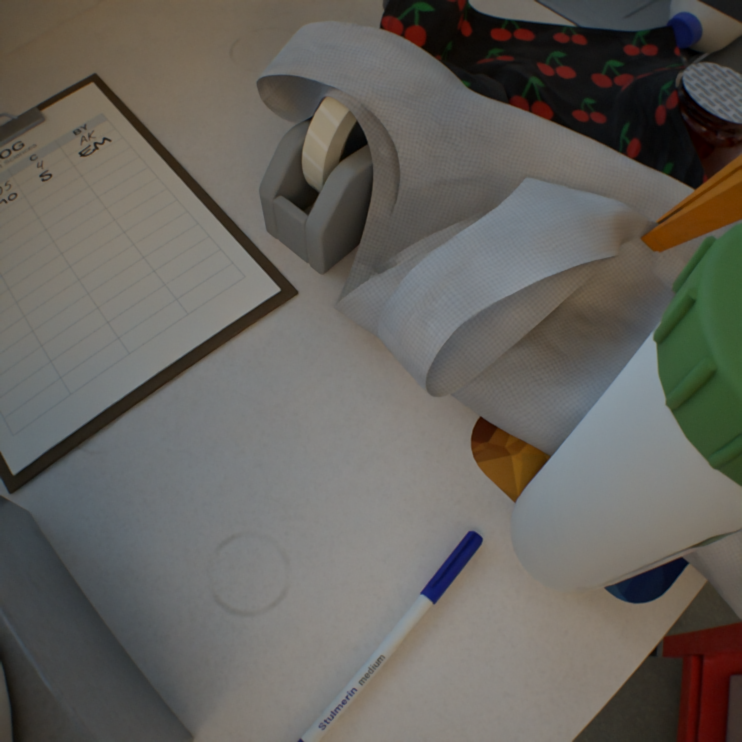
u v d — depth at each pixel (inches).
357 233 17.28
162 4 23.23
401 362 13.83
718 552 12.17
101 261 17.38
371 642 13.41
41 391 15.62
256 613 13.63
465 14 21.75
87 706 8.85
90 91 20.60
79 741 7.92
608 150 14.72
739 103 16.05
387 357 16.42
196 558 14.12
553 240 13.12
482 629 13.56
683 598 13.82
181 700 12.74
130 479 14.88
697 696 36.70
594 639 13.45
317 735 12.24
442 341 12.53
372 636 13.47
